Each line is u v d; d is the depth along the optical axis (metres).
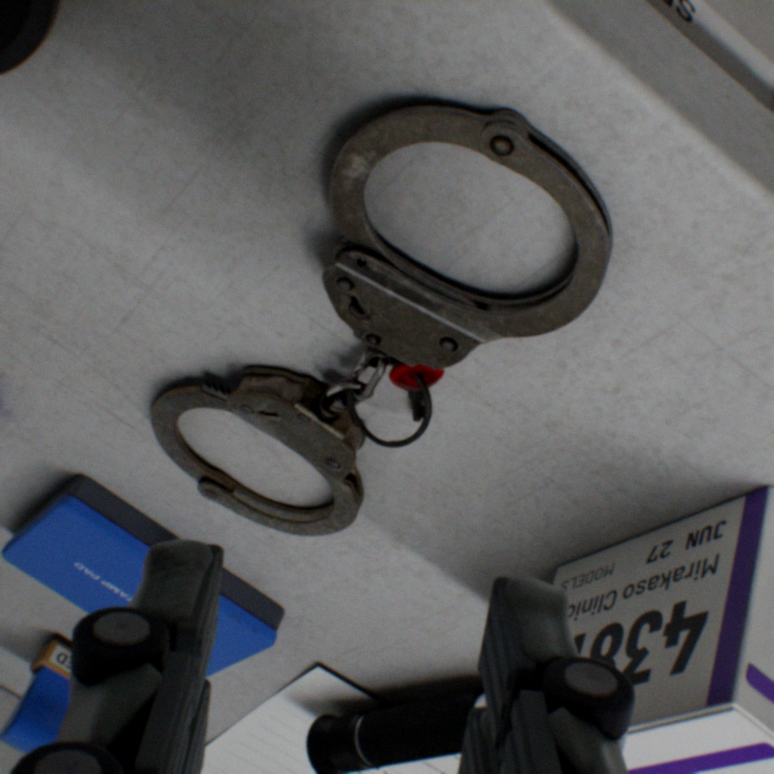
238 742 0.703
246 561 0.554
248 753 0.710
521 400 0.418
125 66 0.366
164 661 0.200
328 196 0.378
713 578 0.402
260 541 0.538
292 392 0.440
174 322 0.447
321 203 0.381
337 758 0.602
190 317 0.442
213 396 0.458
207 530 0.546
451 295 0.381
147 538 0.548
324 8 0.330
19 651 0.710
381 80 0.341
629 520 0.447
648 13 0.333
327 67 0.343
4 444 0.547
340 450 0.445
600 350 0.389
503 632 0.220
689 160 0.328
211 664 0.598
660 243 0.351
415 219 0.374
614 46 0.319
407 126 0.341
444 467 0.459
